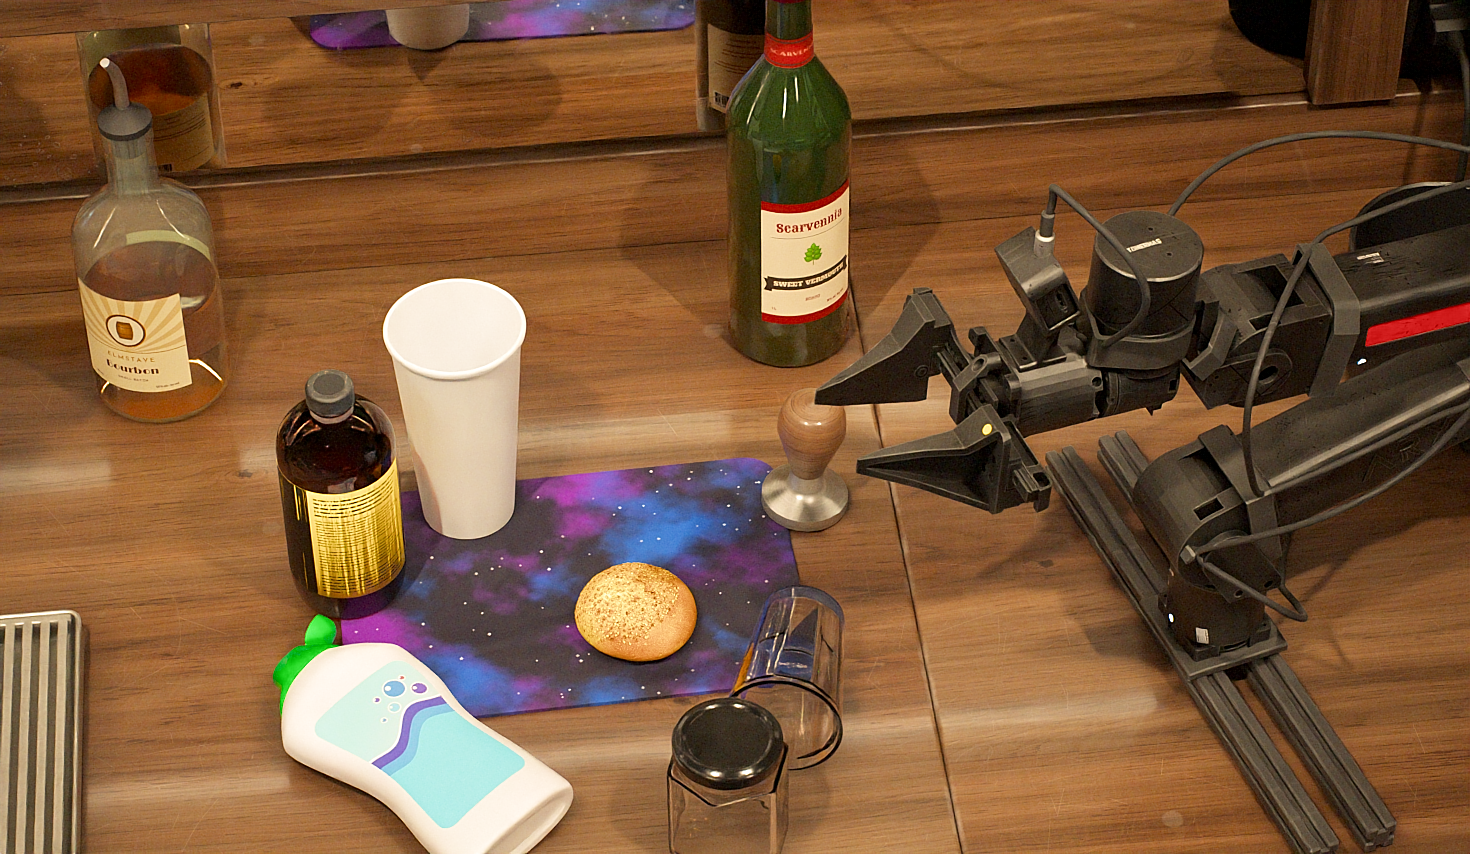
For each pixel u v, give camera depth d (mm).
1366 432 2316
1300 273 2235
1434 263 2264
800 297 2578
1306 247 2261
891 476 2152
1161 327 2168
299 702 2351
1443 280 2253
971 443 2135
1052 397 2178
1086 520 2496
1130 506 2524
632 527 2512
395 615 2457
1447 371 2330
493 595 2469
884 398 2215
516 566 2487
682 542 2502
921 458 2154
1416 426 2301
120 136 2454
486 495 2478
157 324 2526
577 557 2493
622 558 2492
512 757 2319
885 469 2153
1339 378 2253
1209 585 2356
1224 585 2326
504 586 2475
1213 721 2380
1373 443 2297
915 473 2160
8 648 2407
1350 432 2318
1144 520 2344
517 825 2288
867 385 2199
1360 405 2329
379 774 2319
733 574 2481
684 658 2428
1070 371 2181
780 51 2469
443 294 2452
